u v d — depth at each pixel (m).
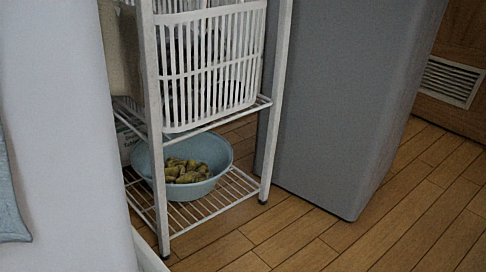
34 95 0.279
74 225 0.377
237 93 0.725
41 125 0.297
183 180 0.912
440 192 0.963
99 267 0.434
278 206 0.969
